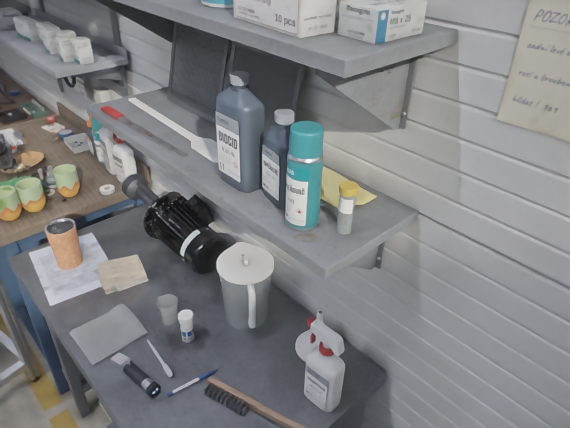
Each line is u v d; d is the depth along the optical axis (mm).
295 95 1089
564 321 837
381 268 1134
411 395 1221
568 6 659
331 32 748
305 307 1442
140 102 1425
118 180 1956
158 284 1504
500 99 777
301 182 854
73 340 1311
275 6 729
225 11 860
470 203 889
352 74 646
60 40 1586
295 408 1154
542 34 695
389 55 685
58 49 1629
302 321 1388
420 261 1033
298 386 1205
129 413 1132
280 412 1144
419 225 998
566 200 758
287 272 1446
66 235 1478
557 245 795
